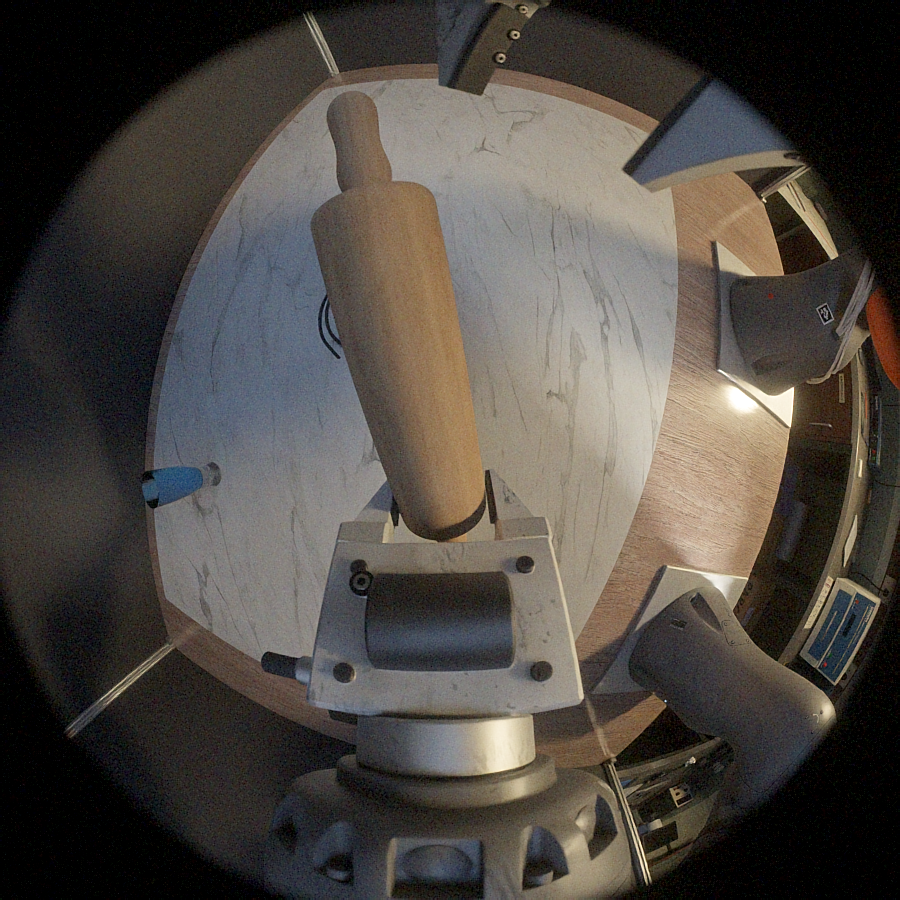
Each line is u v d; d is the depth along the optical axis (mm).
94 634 219
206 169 244
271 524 405
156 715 256
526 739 53
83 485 247
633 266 329
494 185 325
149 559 440
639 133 269
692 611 338
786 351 229
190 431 397
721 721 156
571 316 348
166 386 391
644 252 324
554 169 312
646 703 422
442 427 100
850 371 284
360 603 82
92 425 257
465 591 72
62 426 183
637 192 305
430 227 70
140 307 293
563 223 328
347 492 391
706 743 452
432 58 236
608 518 377
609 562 384
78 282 127
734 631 262
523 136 302
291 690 457
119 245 175
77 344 177
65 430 192
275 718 460
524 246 338
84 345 194
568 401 362
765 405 328
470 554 95
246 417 388
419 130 310
